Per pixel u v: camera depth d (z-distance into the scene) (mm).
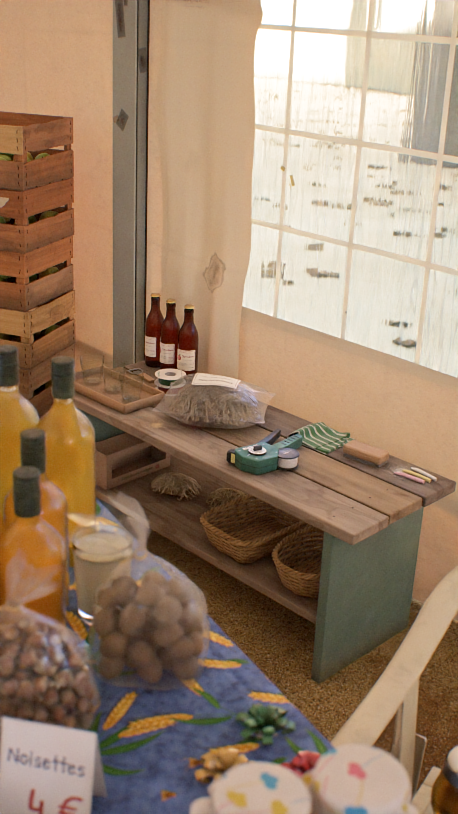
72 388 1349
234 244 2884
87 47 3195
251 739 1114
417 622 1463
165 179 3047
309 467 2481
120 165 3131
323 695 2373
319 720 2290
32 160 3258
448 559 2650
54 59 3338
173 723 1135
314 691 2386
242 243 2871
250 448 2462
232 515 2803
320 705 2339
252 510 2770
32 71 3447
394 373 2634
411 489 2392
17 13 3428
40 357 3269
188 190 2984
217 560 2597
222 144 2824
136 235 3178
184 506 2858
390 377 2647
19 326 3179
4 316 3187
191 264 3049
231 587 2790
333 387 2802
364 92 2485
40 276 3353
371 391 2705
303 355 2852
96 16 3125
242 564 2582
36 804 975
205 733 1122
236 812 732
